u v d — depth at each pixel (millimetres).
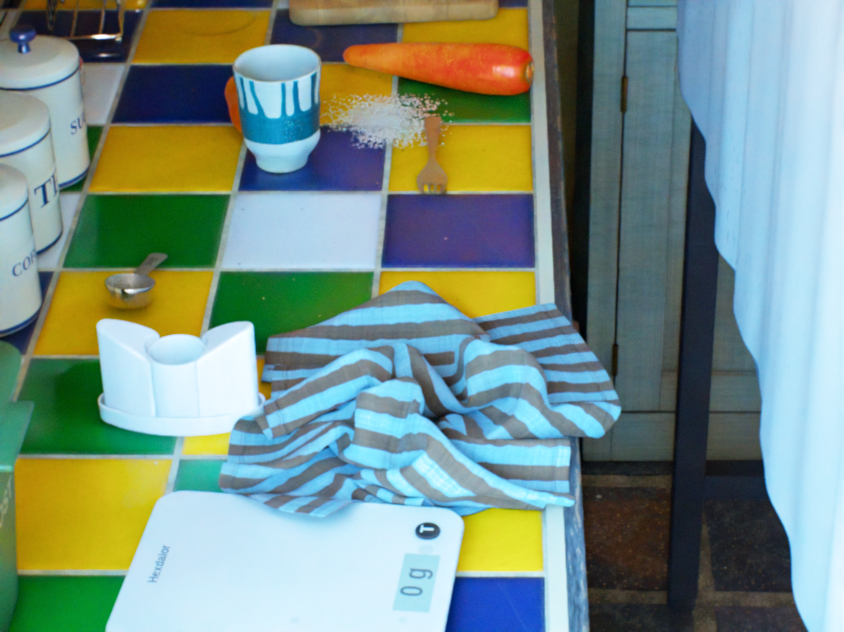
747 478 2708
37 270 1754
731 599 2846
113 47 2210
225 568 1450
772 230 1726
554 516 1522
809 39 1492
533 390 1587
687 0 2240
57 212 1854
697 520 2743
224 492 1555
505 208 1907
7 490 1380
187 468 1581
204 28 2248
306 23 2243
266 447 1599
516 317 1748
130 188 1951
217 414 1610
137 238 1872
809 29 1491
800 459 1574
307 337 1705
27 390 1672
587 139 2970
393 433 1559
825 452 1474
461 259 1832
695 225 2516
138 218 1903
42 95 1893
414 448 1524
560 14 3323
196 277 1814
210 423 1609
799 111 1535
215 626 1399
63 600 1454
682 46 2284
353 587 1431
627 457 3107
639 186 2872
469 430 1596
